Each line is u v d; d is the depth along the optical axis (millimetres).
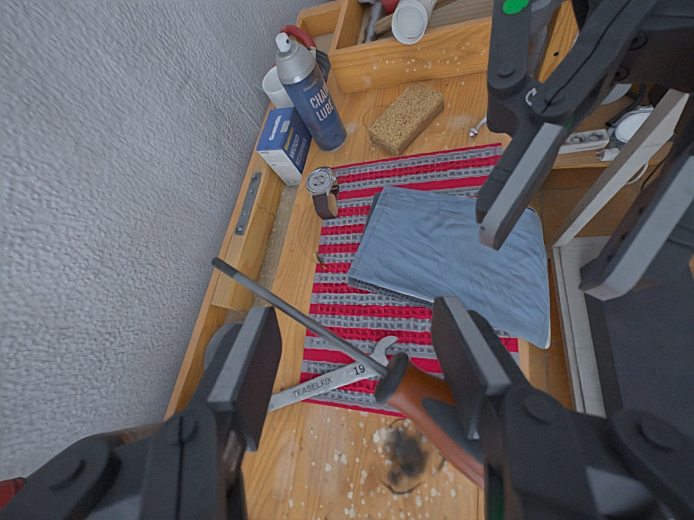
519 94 95
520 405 58
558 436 52
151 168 400
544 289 319
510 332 297
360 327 361
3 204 272
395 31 408
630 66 91
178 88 430
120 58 356
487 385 63
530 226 335
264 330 85
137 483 53
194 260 478
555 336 1013
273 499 326
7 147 271
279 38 336
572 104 82
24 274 290
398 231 380
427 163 413
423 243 363
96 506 50
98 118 340
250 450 73
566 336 890
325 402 342
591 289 81
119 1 351
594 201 715
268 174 504
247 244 463
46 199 299
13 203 278
